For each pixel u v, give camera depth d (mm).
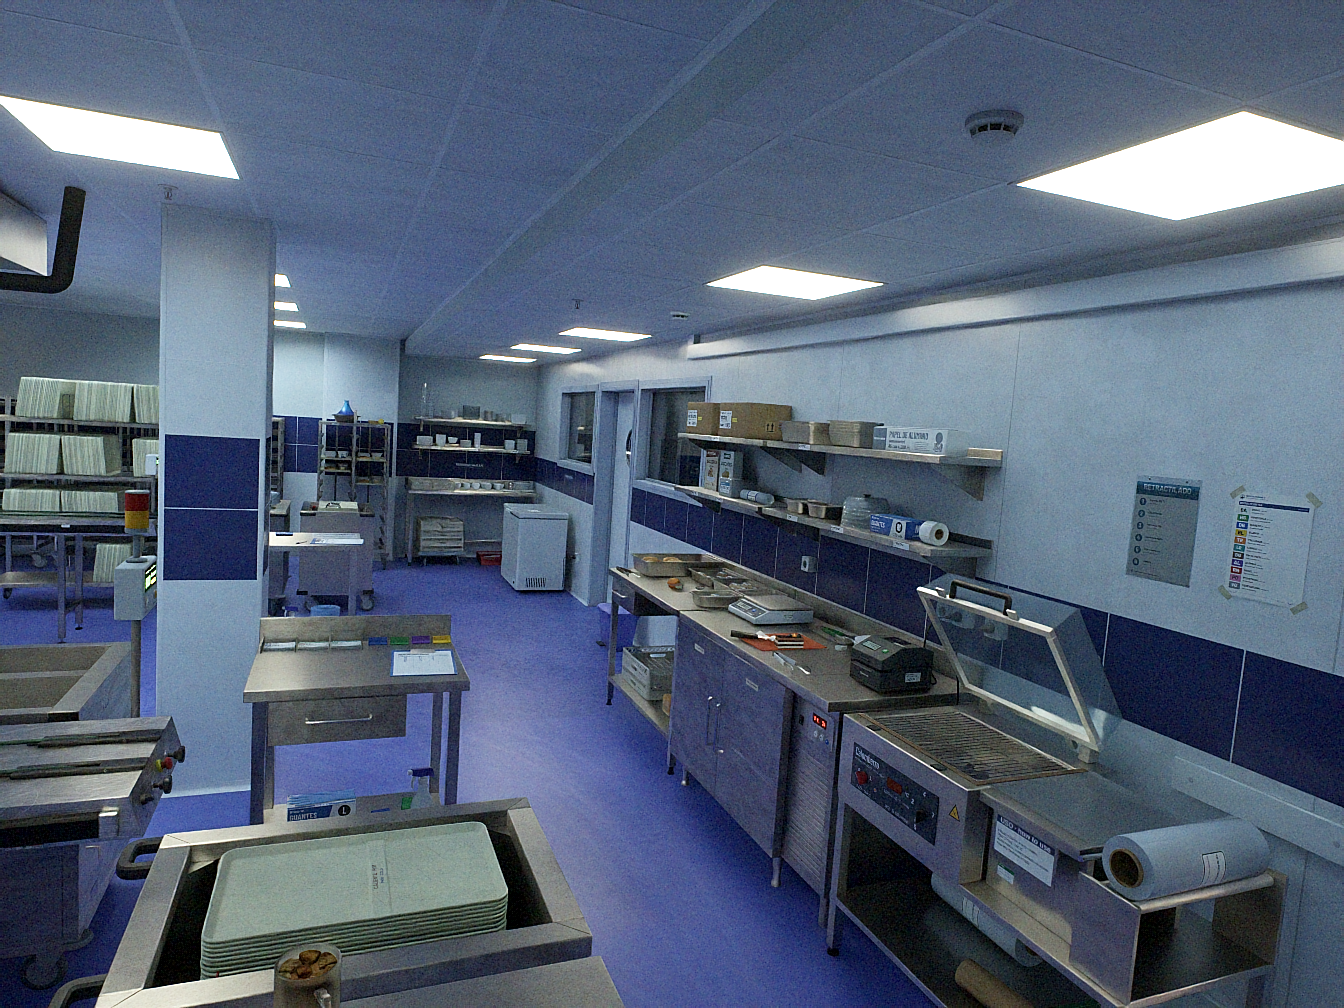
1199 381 2496
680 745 4247
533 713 5240
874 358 4018
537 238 3369
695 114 1875
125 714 3017
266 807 3273
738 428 4716
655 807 4067
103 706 2719
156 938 1458
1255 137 1675
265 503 3984
